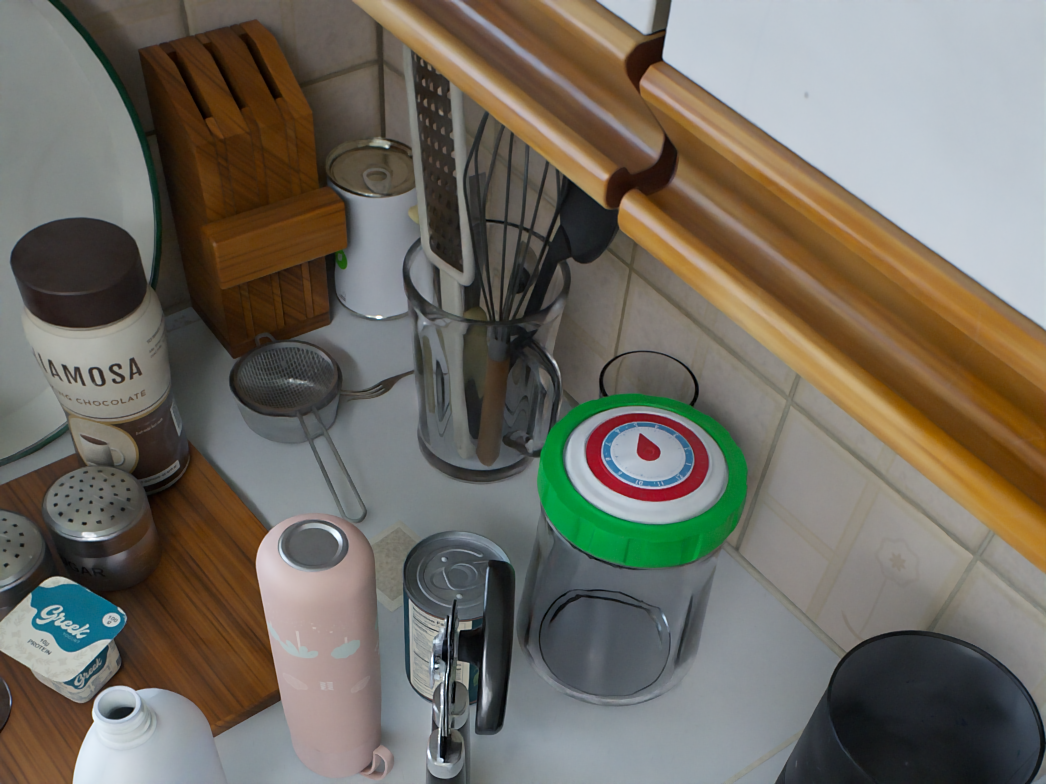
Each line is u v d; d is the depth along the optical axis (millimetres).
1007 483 236
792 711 756
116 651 704
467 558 678
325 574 536
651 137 288
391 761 669
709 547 618
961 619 679
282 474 836
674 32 250
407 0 317
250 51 778
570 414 646
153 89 760
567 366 878
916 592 698
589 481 615
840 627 773
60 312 665
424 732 729
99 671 697
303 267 866
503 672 543
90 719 703
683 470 618
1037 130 197
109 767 507
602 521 604
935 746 597
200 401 870
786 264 272
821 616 783
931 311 228
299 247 821
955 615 681
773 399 714
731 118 246
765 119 242
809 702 761
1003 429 247
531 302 730
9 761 684
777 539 779
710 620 792
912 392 254
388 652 759
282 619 555
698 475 619
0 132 720
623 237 750
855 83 220
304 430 813
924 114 212
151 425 756
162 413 758
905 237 228
